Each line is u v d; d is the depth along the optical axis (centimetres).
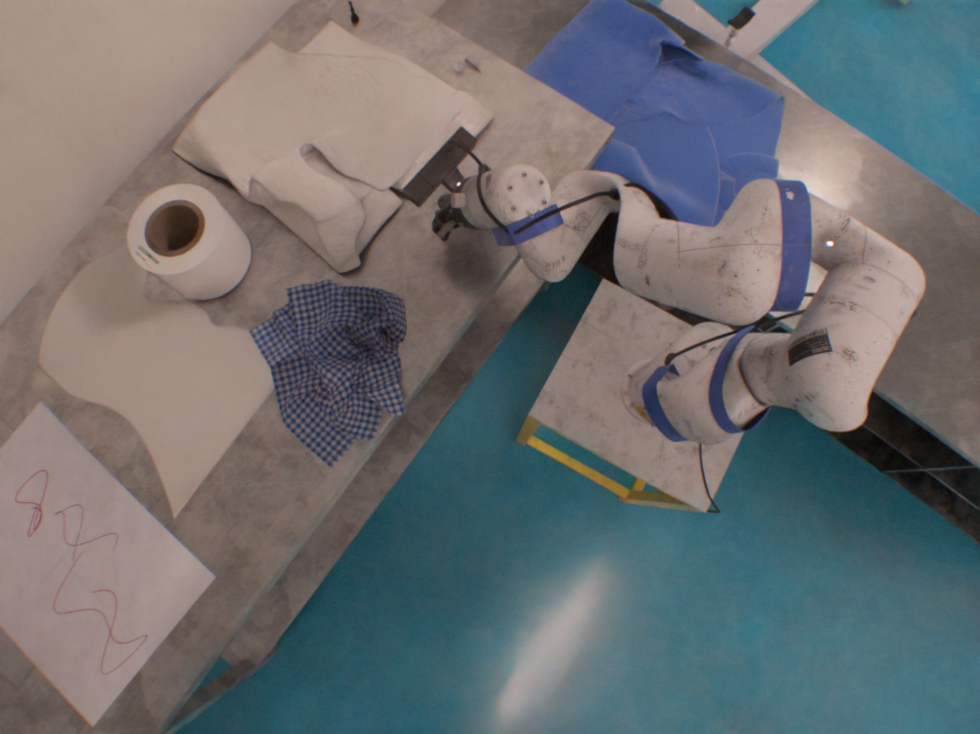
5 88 72.8
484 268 93.2
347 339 88.4
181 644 80.5
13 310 91.3
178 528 84.1
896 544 165.6
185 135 96.6
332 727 154.2
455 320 91.3
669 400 69.6
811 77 200.4
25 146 80.5
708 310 52.3
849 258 50.8
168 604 81.7
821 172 140.9
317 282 91.8
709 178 139.0
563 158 97.6
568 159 97.6
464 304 91.9
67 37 76.1
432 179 78.1
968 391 129.1
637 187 63.0
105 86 86.3
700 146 141.0
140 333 90.3
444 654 158.9
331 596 161.9
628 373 107.2
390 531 166.0
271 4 104.6
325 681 156.9
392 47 102.3
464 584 163.0
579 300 181.3
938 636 159.7
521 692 156.8
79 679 79.0
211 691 118.1
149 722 78.0
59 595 81.6
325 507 85.6
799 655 158.9
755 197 50.9
